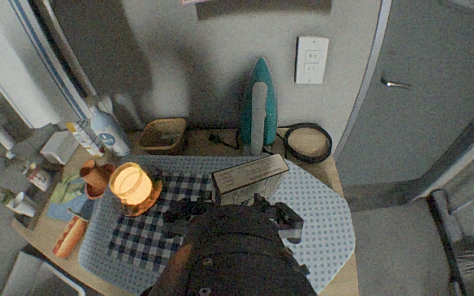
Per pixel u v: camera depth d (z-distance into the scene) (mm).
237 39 383
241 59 422
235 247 65
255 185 232
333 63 391
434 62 357
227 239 72
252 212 116
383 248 843
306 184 347
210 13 341
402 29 329
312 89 459
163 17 349
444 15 242
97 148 551
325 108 500
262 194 272
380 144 691
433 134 581
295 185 350
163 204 357
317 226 284
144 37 387
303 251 259
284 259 64
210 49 408
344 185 992
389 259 780
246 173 233
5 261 321
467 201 527
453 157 589
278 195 341
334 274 222
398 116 559
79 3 296
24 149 511
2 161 397
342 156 650
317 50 351
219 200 226
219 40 389
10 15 102
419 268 655
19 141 485
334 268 228
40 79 184
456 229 575
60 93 212
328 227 279
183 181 392
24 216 411
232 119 578
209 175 395
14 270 334
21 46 137
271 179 242
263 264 55
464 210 565
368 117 593
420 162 750
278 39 371
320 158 451
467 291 377
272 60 414
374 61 356
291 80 449
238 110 547
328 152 451
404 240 823
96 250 286
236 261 55
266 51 398
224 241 70
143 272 259
